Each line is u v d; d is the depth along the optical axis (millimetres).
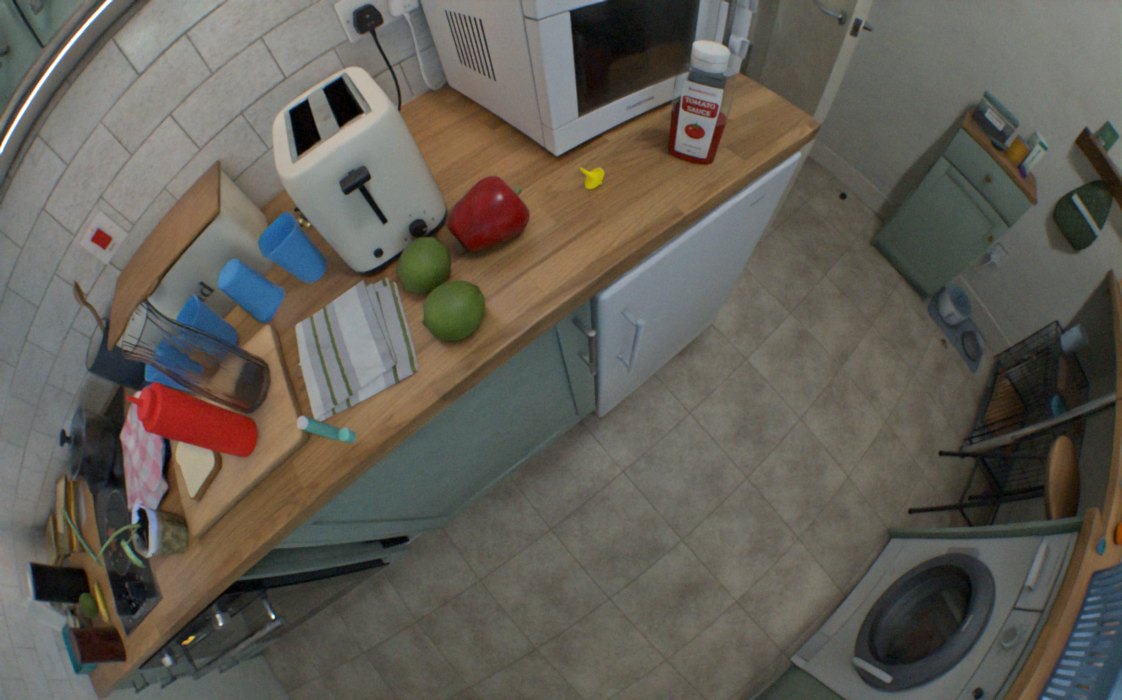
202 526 347
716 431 1245
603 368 792
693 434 1249
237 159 472
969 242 933
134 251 397
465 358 420
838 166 1565
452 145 559
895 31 789
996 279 1035
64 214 218
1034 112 445
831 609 962
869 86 1104
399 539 945
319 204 340
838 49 640
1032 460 844
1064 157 409
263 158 513
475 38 419
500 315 435
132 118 251
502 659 1022
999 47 417
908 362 1245
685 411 1279
